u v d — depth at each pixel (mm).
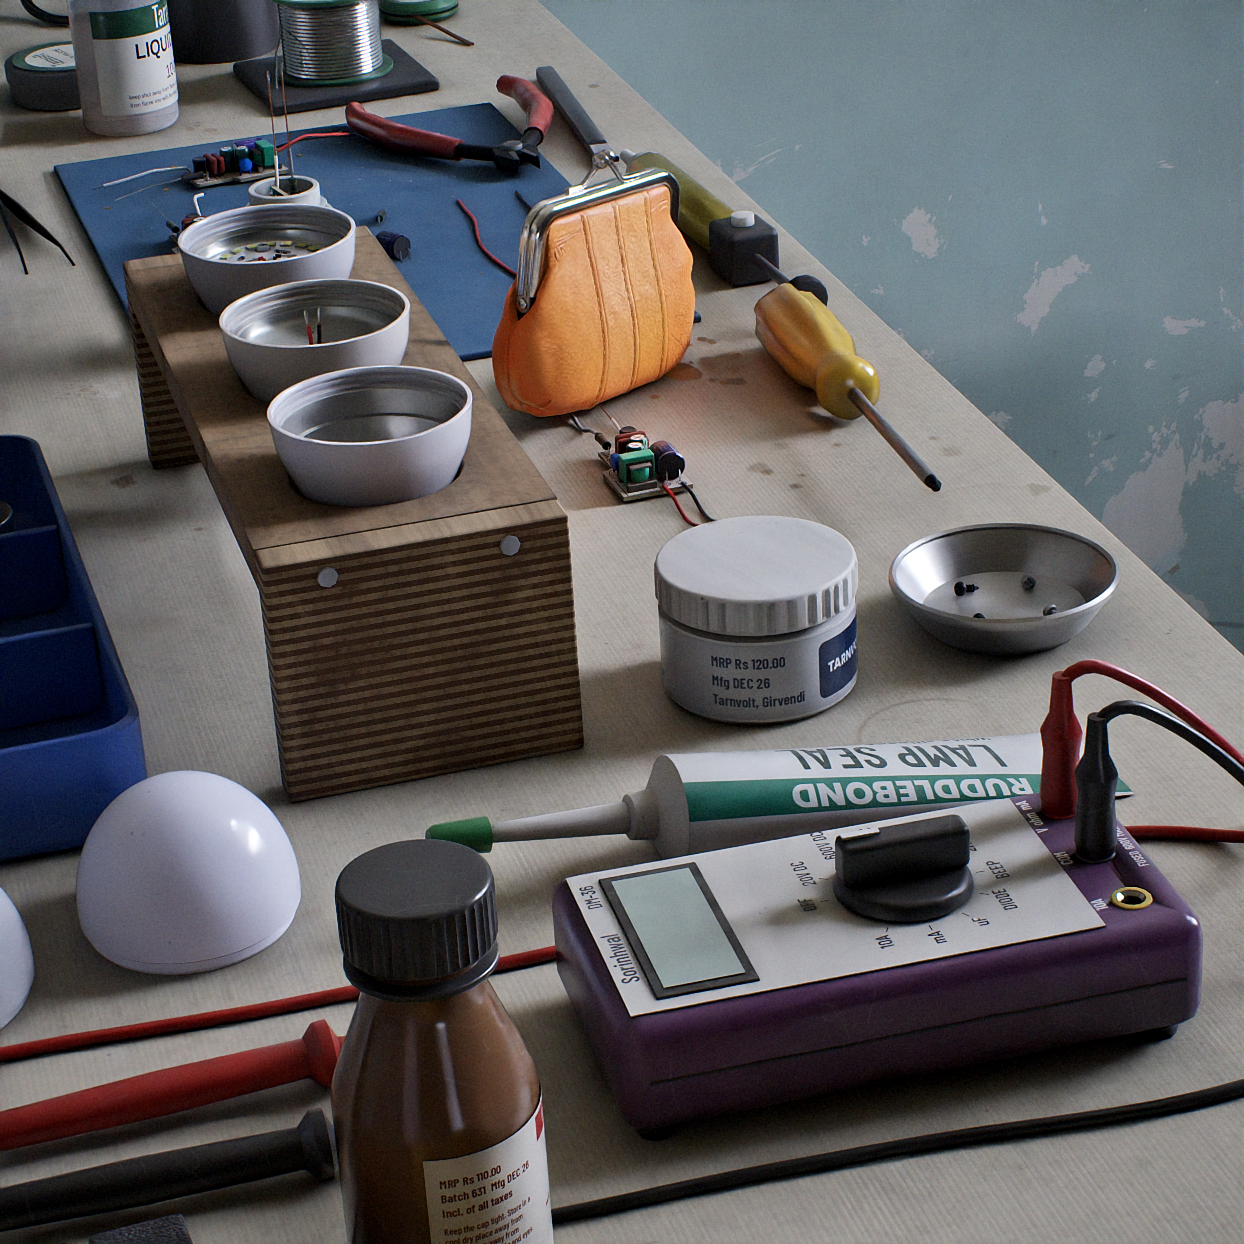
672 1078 688
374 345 911
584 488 1027
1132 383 2018
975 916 713
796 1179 685
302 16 1430
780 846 746
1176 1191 674
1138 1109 696
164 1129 715
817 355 1069
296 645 828
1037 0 1886
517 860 815
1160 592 934
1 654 877
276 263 971
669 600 870
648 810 795
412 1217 614
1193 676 885
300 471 848
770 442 1053
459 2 1581
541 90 1435
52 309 1209
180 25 1500
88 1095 708
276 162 1145
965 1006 700
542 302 1046
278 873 780
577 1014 729
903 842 716
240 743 881
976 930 708
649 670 907
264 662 926
